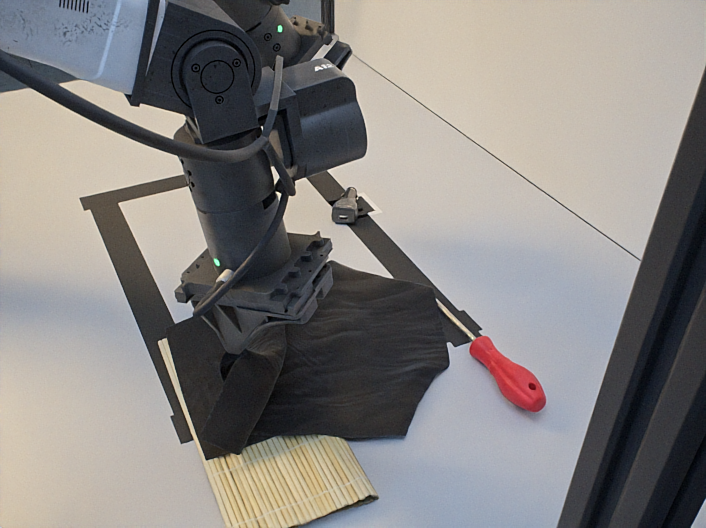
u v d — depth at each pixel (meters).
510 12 0.892
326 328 0.704
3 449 0.594
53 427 0.612
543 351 0.690
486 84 0.977
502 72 0.939
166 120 1.091
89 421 0.617
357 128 0.465
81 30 0.359
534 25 0.860
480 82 0.988
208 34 0.382
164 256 0.810
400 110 1.126
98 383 0.653
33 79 0.224
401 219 0.875
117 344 0.694
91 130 1.061
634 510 0.145
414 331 0.709
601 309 0.741
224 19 0.388
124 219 0.870
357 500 0.542
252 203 0.459
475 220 0.874
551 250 0.825
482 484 0.568
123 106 1.129
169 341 0.676
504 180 0.953
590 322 0.725
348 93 0.459
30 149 1.011
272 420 0.605
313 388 0.633
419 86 1.137
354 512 0.547
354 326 0.706
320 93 0.450
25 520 0.542
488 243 0.835
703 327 0.116
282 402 0.619
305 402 0.618
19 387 0.649
